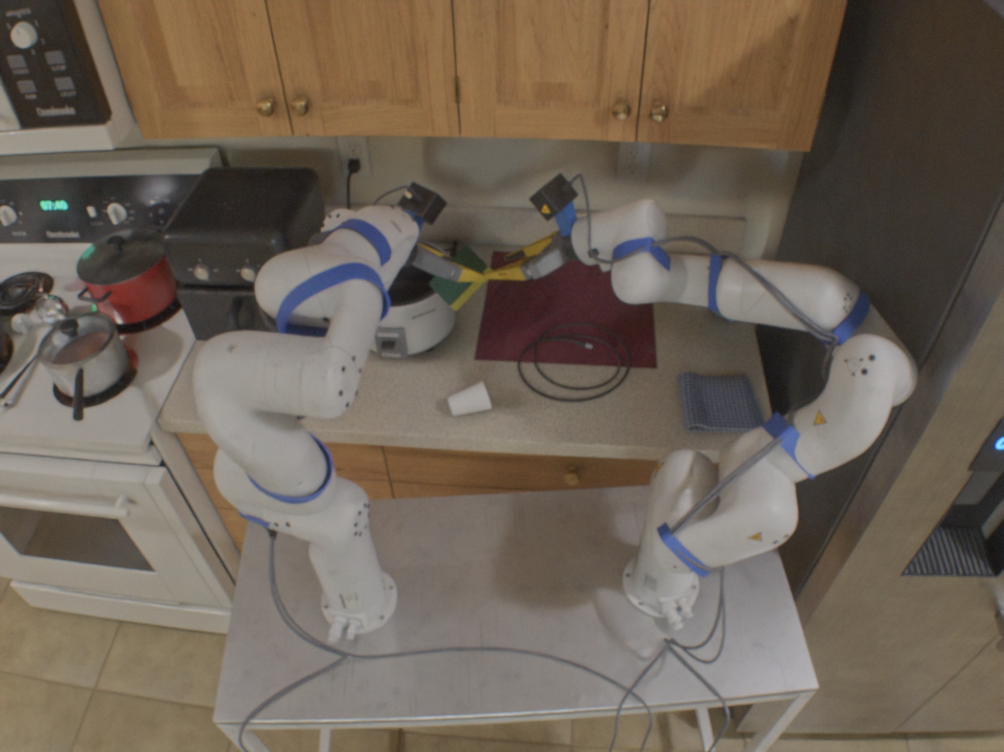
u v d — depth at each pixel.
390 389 1.531
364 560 1.090
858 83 1.184
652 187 1.723
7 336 1.674
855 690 1.559
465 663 1.158
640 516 1.338
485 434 1.446
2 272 1.854
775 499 0.893
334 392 0.764
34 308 1.742
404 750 1.901
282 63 1.237
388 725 1.121
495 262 1.808
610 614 1.210
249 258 1.424
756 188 1.697
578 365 1.567
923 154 0.951
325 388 0.757
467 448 1.461
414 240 1.082
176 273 1.470
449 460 1.552
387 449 1.544
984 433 0.929
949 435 0.938
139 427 1.474
